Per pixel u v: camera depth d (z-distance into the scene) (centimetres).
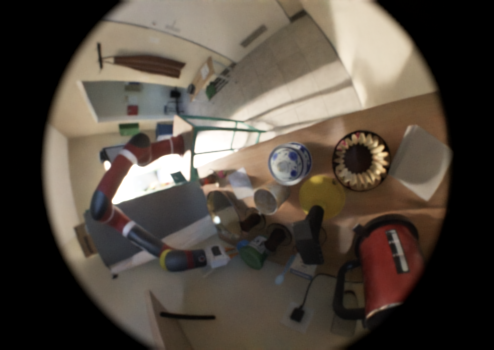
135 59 69.7
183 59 106.2
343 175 19.0
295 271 26.8
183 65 110.6
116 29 33.0
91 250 35.1
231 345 13.0
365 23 15.8
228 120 135.7
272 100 123.3
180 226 91.7
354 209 23.3
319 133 27.0
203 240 78.5
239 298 30.5
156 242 42.0
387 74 21.7
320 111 93.9
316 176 29.1
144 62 80.9
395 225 13.7
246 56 130.3
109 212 29.4
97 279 24.5
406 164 12.3
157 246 41.0
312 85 92.0
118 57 56.1
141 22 41.6
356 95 68.5
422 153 9.5
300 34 80.6
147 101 239.0
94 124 117.8
